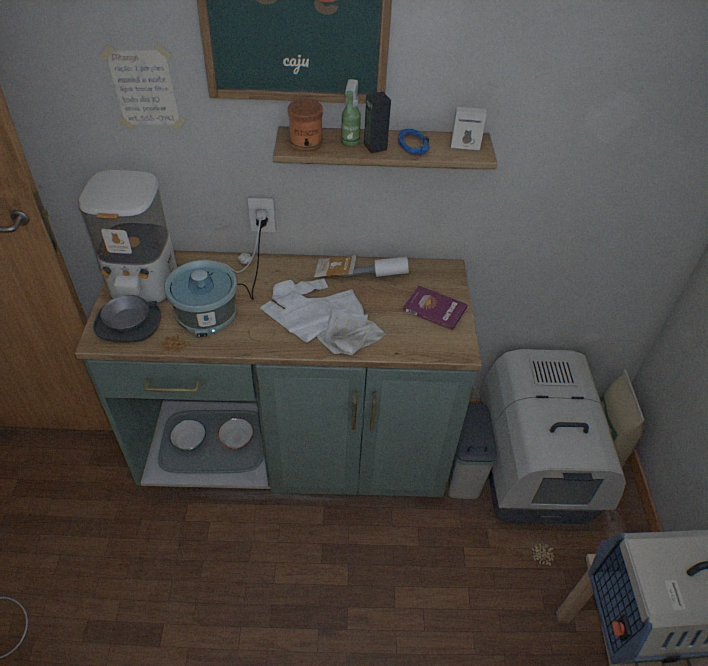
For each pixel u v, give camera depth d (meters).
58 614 1.979
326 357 1.712
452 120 1.677
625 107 1.644
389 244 1.979
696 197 1.841
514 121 1.677
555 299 2.144
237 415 2.421
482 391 2.438
